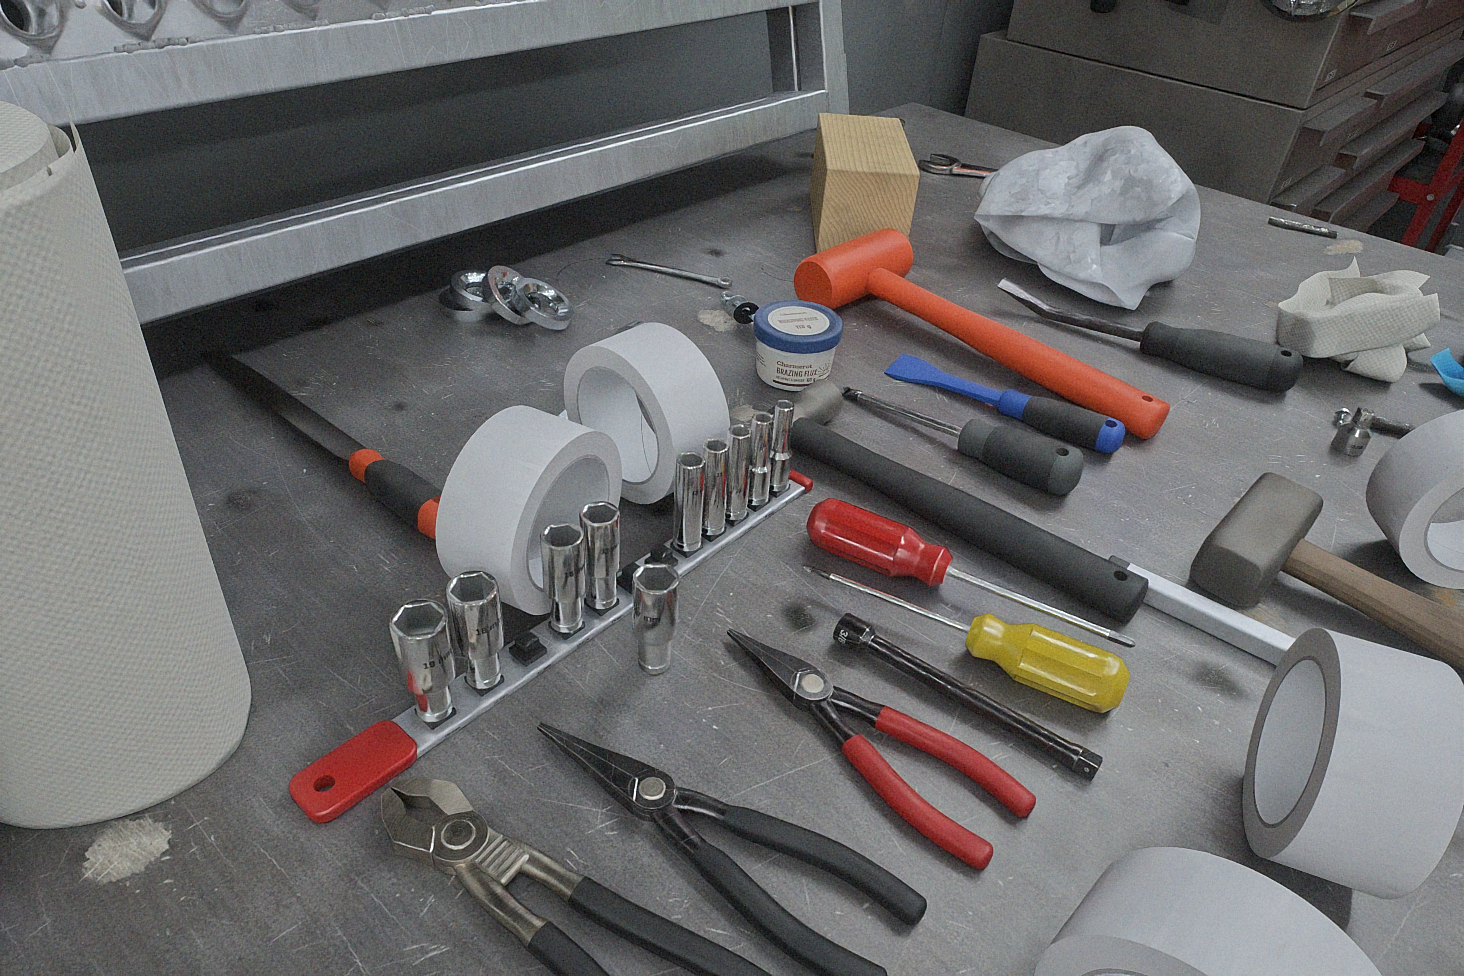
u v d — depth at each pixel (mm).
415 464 658
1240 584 579
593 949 400
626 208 1044
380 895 413
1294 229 1112
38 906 401
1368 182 1919
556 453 496
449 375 751
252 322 799
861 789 470
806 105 1085
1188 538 643
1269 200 1512
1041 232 935
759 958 401
